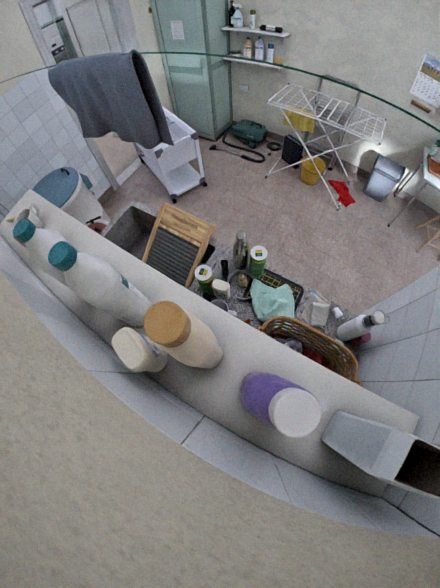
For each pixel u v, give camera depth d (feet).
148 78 1.435
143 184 8.273
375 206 7.513
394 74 4.314
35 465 0.255
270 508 0.561
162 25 4.969
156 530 0.283
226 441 1.086
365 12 3.147
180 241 3.898
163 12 4.483
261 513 0.510
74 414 0.506
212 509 0.441
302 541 0.403
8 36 2.028
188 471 0.587
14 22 1.861
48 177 5.082
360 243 6.953
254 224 7.336
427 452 0.842
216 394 1.412
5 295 0.837
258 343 1.526
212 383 1.440
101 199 7.857
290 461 1.224
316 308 3.196
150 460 0.534
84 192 5.283
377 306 3.299
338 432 1.113
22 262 1.798
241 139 8.692
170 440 0.741
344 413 1.199
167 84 7.324
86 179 5.376
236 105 8.390
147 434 0.681
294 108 5.365
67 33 7.037
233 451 0.984
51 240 1.086
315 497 0.791
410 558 0.295
